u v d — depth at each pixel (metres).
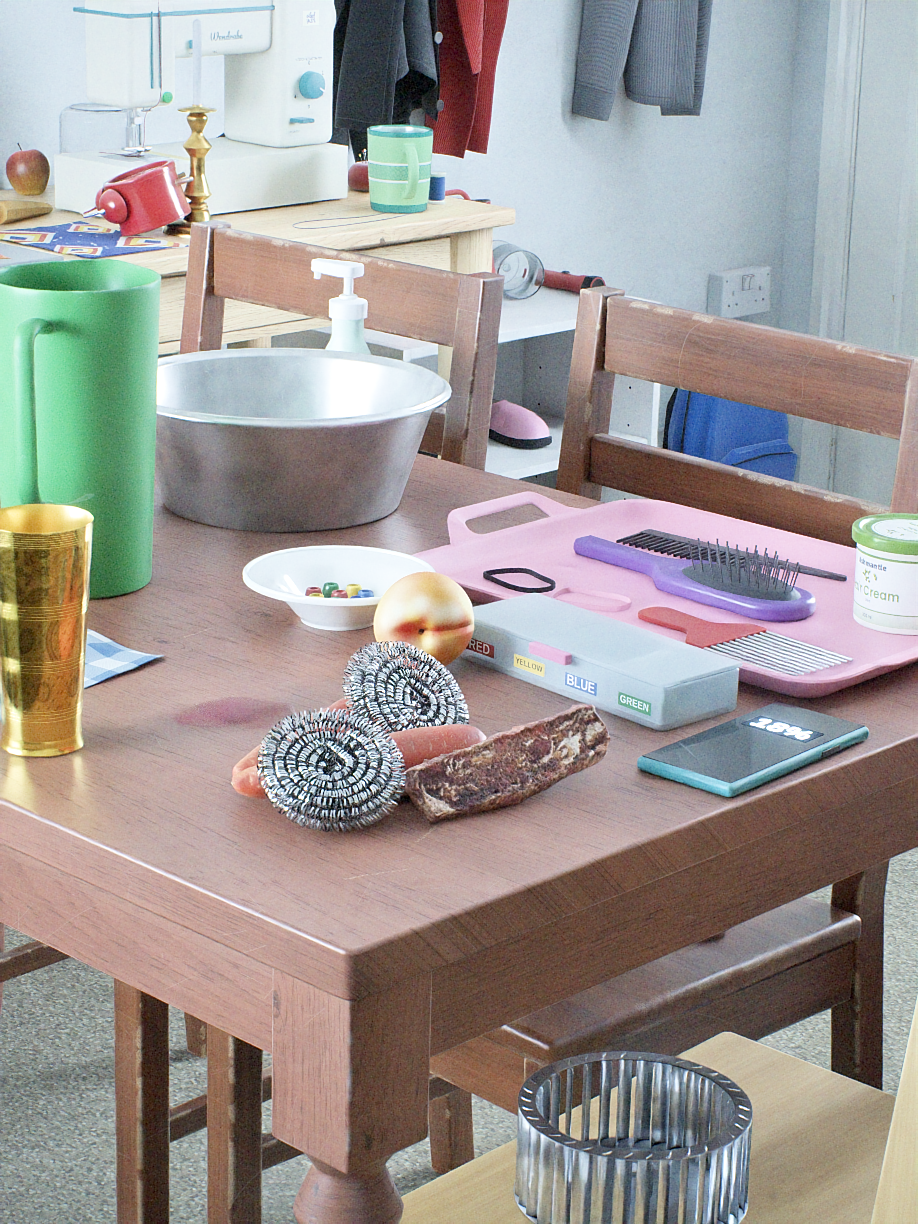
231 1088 2.367
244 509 2.229
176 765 1.724
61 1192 2.723
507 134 4.690
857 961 2.319
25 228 3.601
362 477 2.235
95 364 1.993
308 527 2.239
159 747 1.754
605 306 2.460
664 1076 1.885
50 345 1.985
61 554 1.690
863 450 5.271
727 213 5.162
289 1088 1.550
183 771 1.714
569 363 4.713
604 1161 1.750
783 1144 1.906
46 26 3.957
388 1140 1.547
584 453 2.486
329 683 1.883
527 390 4.794
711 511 2.396
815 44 5.166
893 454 5.224
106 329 1.988
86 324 1.981
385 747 1.640
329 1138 1.534
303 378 2.423
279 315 3.637
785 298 5.330
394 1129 1.549
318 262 2.476
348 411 2.412
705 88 5.035
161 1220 2.460
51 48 3.972
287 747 1.631
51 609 1.699
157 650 1.941
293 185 3.816
